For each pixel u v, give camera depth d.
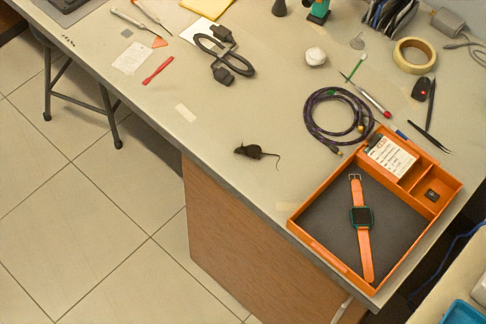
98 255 1.904
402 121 1.248
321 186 1.123
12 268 1.869
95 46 1.324
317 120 1.241
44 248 1.908
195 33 1.349
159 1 1.400
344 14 1.399
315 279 1.242
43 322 1.785
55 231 1.940
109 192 2.020
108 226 1.956
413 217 1.131
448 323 1.028
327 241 1.101
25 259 1.886
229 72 1.273
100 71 1.289
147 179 2.050
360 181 1.167
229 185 1.162
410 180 1.173
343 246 1.097
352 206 1.139
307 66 1.313
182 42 1.337
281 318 1.579
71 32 1.344
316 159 1.194
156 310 1.821
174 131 1.216
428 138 1.224
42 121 2.156
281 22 1.377
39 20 1.361
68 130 2.140
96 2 1.391
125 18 1.358
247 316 1.821
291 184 1.164
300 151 1.202
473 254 1.100
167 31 1.344
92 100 2.209
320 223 1.119
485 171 1.193
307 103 1.254
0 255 1.889
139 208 1.994
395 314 1.836
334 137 1.222
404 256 1.056
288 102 1.262
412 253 1.098
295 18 1.386
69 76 2.263
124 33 1.344
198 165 1.209
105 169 2.064
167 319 1.808
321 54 1.288
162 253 1.916
